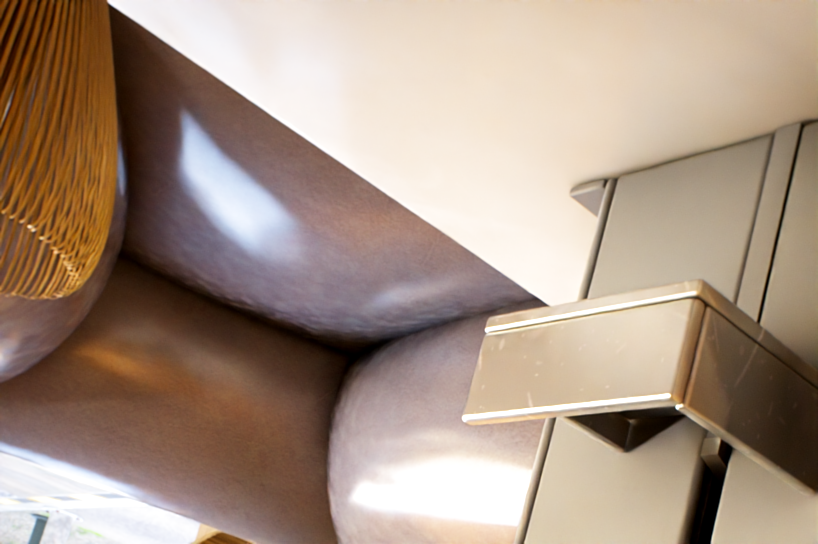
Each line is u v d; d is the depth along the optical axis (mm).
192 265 1485
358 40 328
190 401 1616
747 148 323
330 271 1387
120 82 1200
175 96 1184
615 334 256
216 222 1355
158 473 1666
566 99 330
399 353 1561
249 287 1487
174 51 1143
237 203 1303
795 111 310
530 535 331
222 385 1624
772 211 309
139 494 1705
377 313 1477
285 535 1775
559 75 320
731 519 286
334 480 1693
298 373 1678
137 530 6307
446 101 345
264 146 1216
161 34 349
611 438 313
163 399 1606
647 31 295
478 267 1347
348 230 1308
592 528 316
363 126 368
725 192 323
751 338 256
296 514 1749
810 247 297
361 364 1646
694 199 331
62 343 1564
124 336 1575
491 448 1393
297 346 1686
